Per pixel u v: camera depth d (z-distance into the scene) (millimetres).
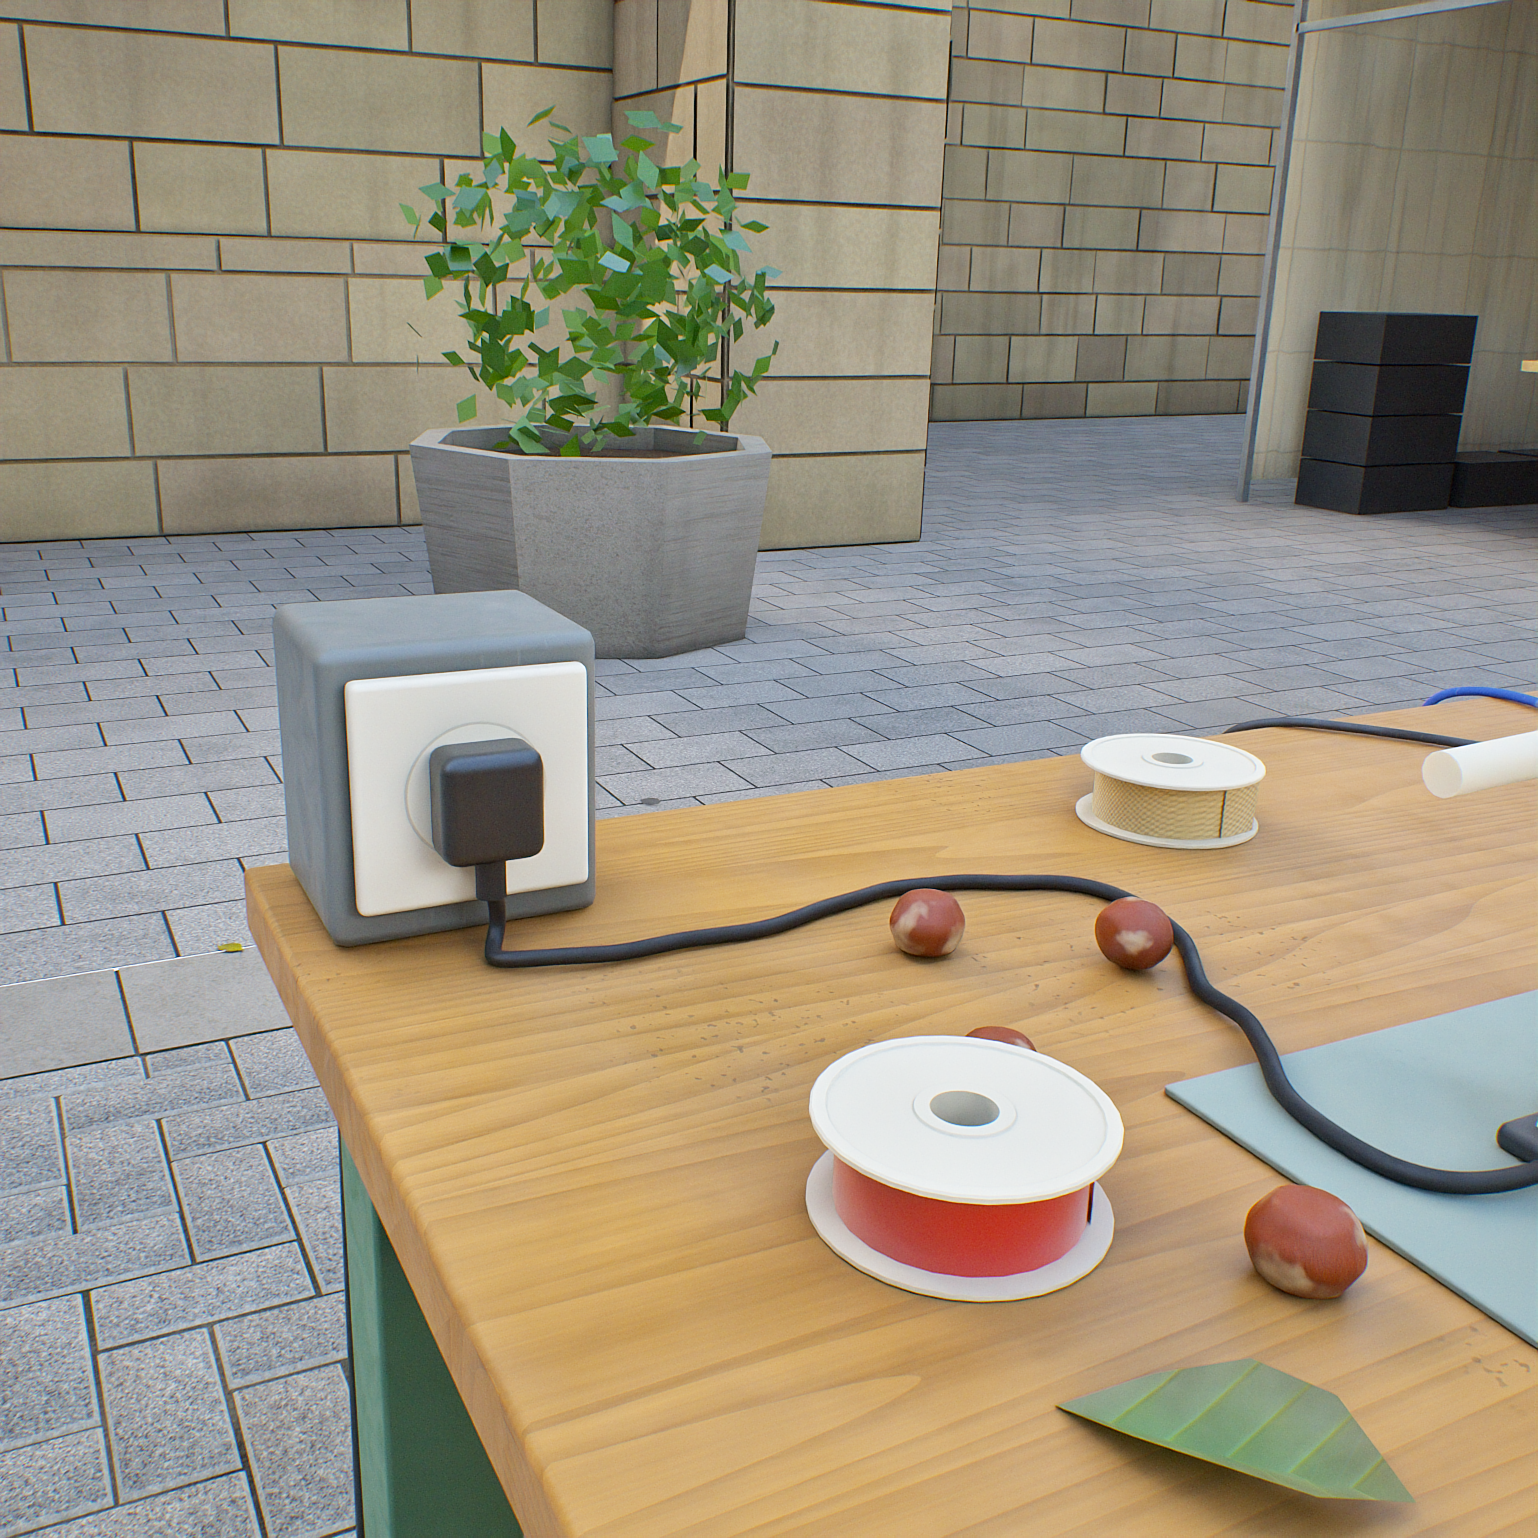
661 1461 319
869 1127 390
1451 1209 408
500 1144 431
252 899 606
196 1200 1784
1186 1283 380
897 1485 314
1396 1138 441
